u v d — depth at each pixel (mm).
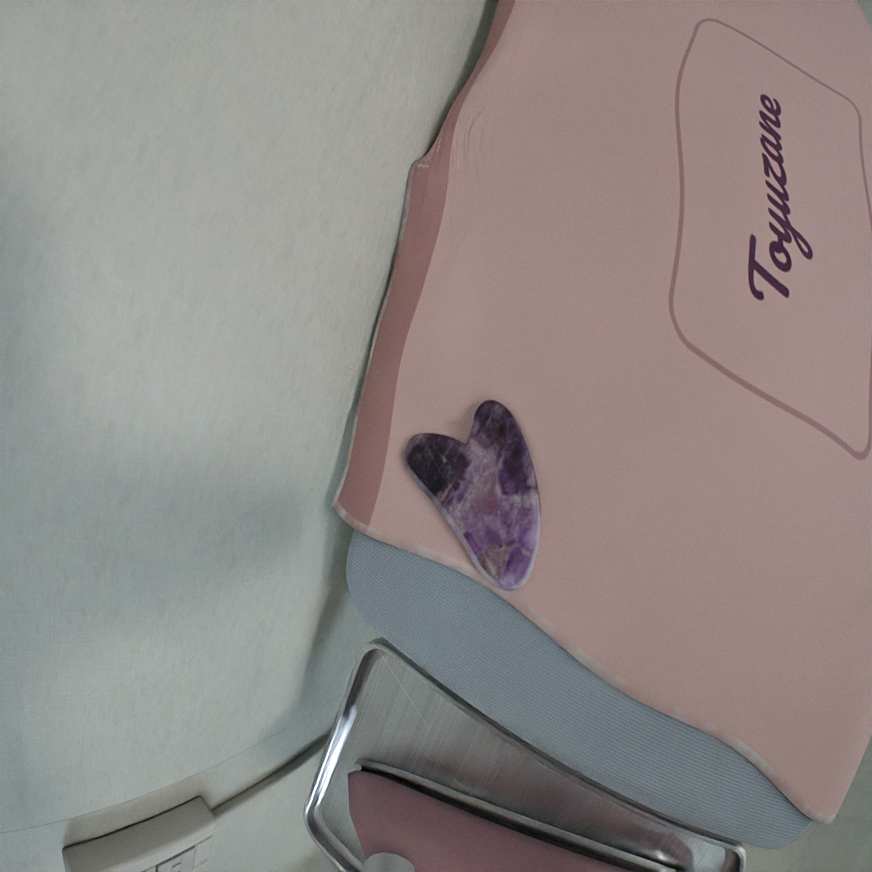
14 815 70
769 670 89
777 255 114
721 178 134
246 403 174
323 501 246
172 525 150
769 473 108
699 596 117
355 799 171
